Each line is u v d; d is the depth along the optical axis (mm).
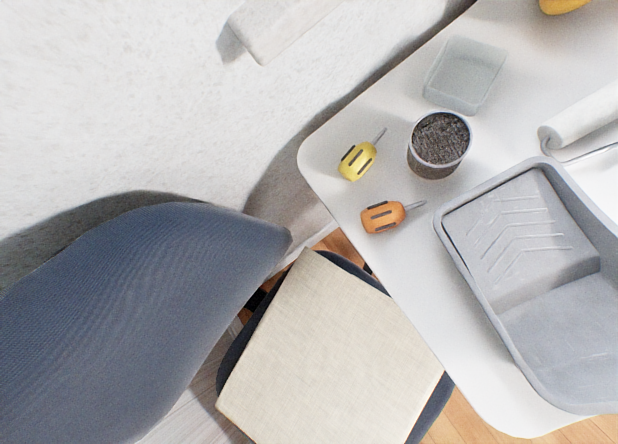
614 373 341
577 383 341
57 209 331
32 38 216
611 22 409
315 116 482
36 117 250
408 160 426
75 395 383
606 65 402
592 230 349
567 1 380
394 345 661
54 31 217
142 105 288
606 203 381
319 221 1032
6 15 207
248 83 344
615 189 381
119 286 328
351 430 658
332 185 455
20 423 352
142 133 314
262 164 505
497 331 342
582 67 407
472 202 375
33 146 266
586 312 368
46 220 336
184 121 335
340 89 462
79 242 295
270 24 256
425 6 419
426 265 413
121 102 273
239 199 558
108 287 318
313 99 442
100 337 353
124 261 315
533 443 1002
